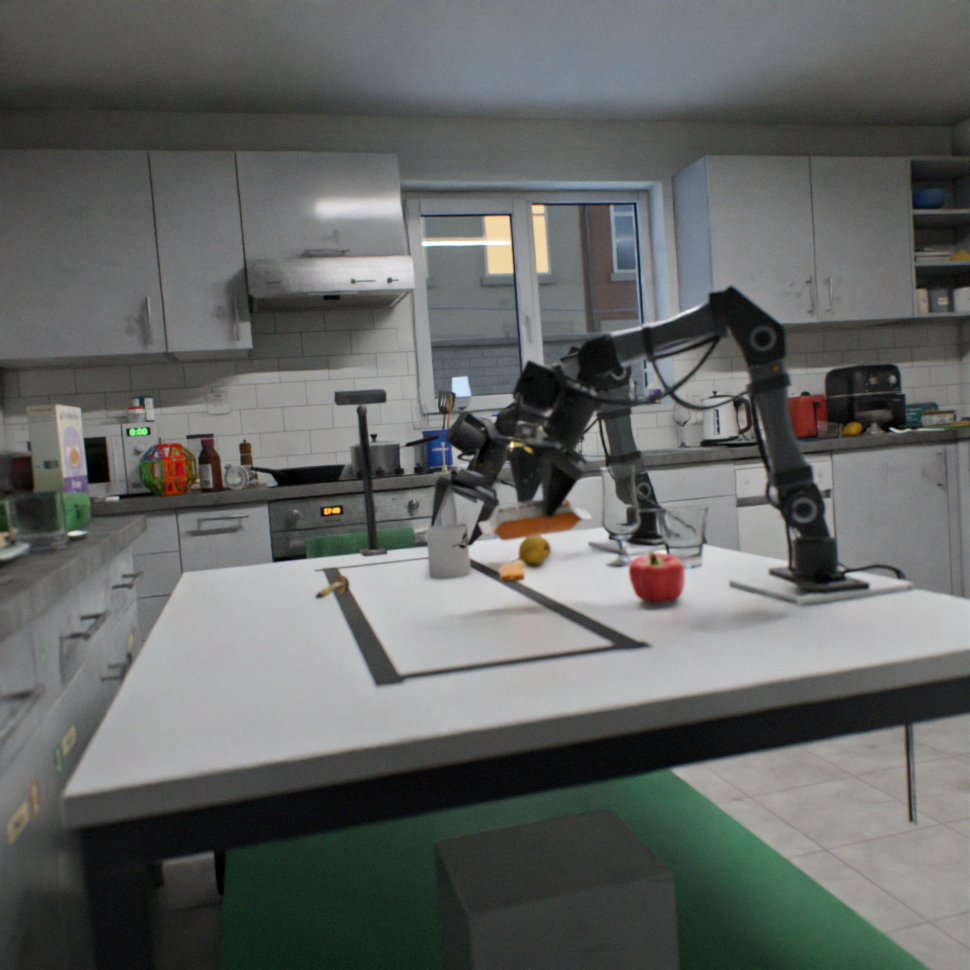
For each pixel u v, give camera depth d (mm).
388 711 913
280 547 3078
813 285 3846
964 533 3797
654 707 887
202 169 3221
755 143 4149
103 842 768
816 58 3436
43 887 1107
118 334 3170
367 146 3686
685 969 1311
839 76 3641
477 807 1932
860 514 3683
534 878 1158
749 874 1567
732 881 1548
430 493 3207
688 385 4104
